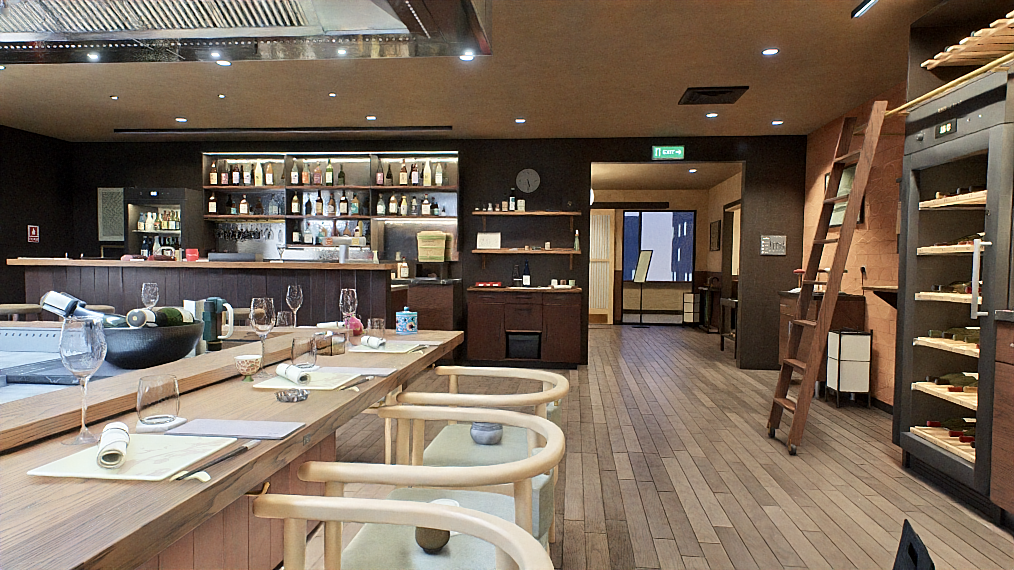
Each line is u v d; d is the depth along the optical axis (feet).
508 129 20.981
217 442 3.660
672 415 15.090
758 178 21.636
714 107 17.824
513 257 22.686
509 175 22.574
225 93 16.955
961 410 11.261
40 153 23.008
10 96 17.693
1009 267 8.794
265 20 9.332
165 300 16.509
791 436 11.978
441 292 21.224
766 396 17.452
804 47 12.927
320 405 4.800
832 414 15.424
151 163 24.059
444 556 4.543
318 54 10.358
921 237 11.208
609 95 16.657
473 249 22.835
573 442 12.695
